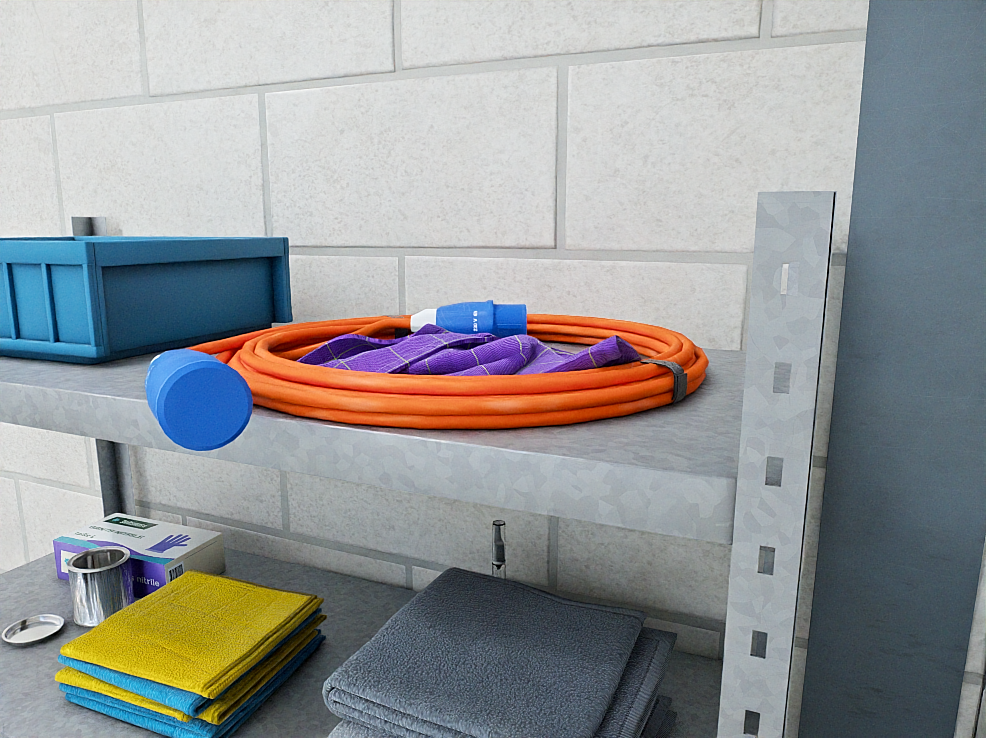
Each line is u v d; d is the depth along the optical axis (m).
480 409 0.478
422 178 0.950
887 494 0.788
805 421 0.369
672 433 0.479
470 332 0.784
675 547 0.903
